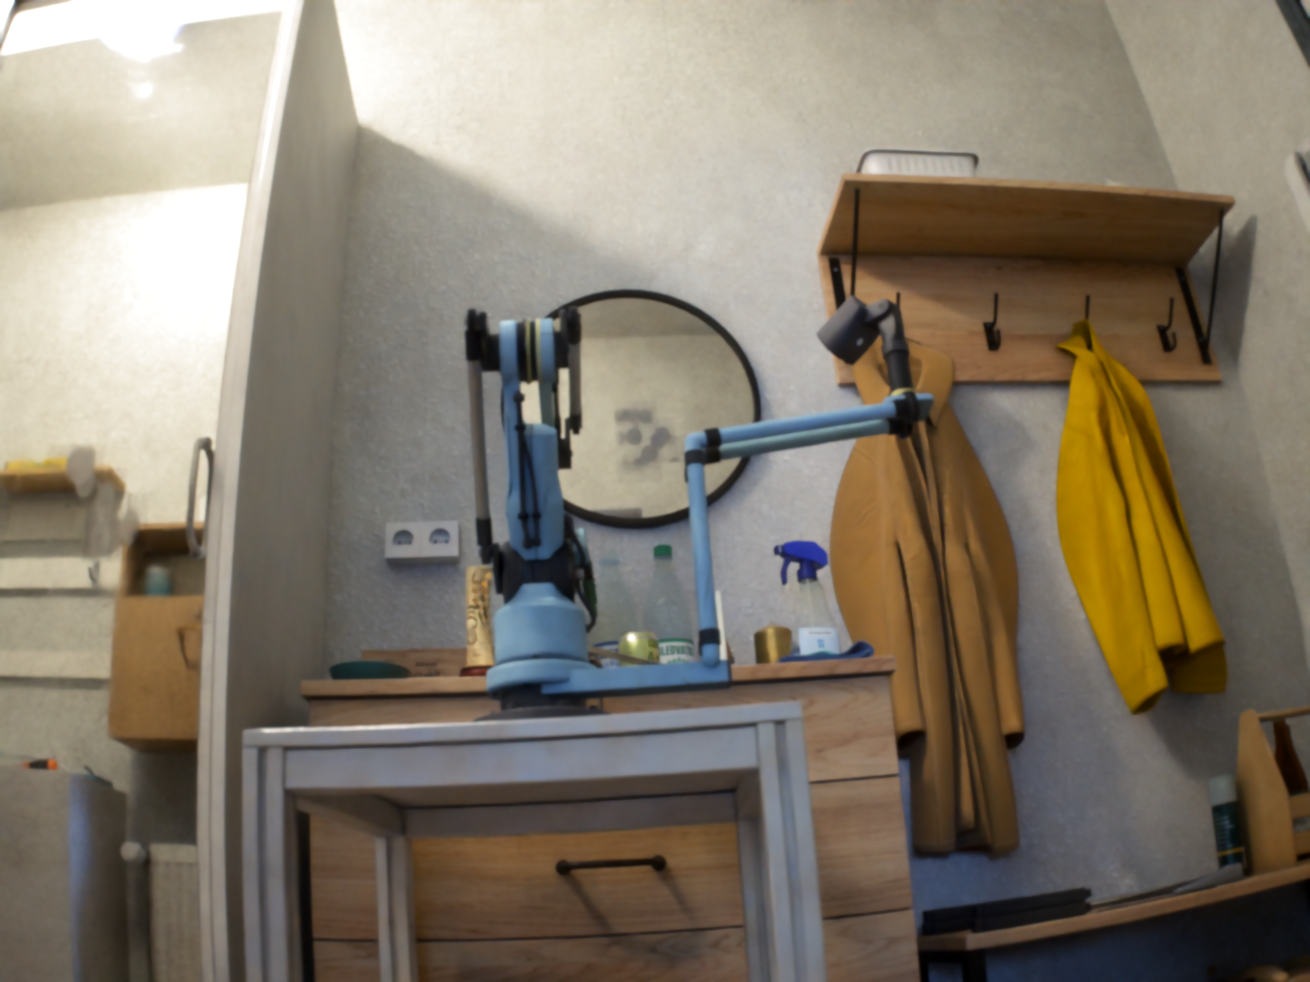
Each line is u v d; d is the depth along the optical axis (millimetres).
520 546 1222
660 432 2146
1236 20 2162
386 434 2117
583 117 2445
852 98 2531
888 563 1997
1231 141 2265
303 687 1509
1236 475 2233
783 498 2130
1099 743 1990
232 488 1423
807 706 1569
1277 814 1704
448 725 950
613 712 1546
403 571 2018
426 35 2515
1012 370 2257
